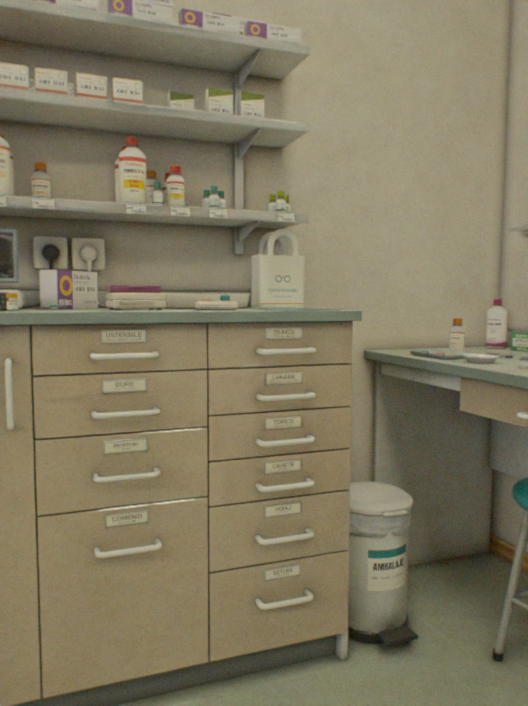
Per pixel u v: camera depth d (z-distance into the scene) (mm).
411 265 1980
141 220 1614
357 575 1588
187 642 1344
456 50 1970
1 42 1502
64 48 1547
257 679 1440
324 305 1880
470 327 2086
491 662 1511
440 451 2060
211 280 1745
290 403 1384
